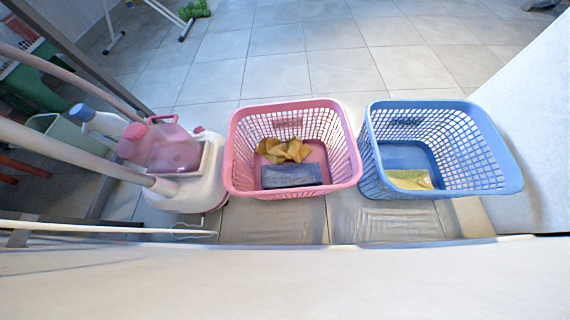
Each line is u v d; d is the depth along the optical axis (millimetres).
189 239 554
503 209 444
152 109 873
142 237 571
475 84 742
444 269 180
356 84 806
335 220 538
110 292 121
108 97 404
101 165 277
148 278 164
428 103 449
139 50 1207
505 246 293
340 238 512
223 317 94
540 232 354
